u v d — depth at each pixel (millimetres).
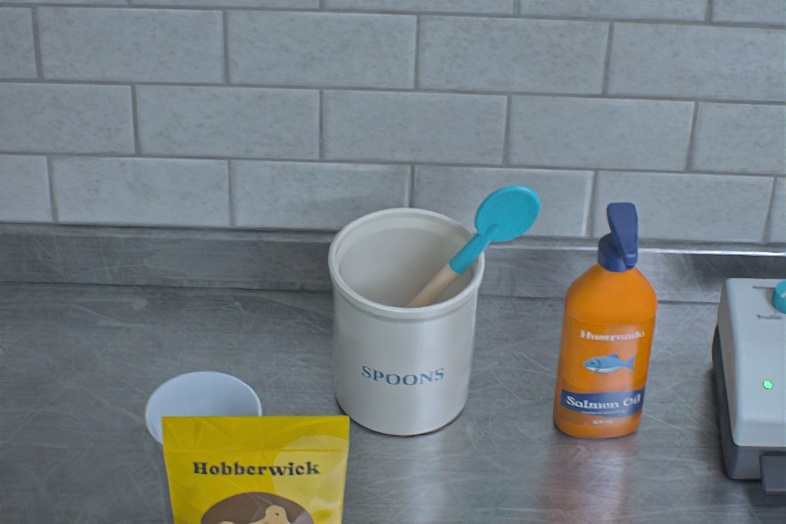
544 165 1833
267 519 1581
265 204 1868
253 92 1788
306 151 1828
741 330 1744
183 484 1570
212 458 1557
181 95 1791
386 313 1697
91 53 1763
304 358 1860
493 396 1832
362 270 1801
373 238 1786
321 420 1536
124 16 1738
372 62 1765
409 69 1769
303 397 1826
